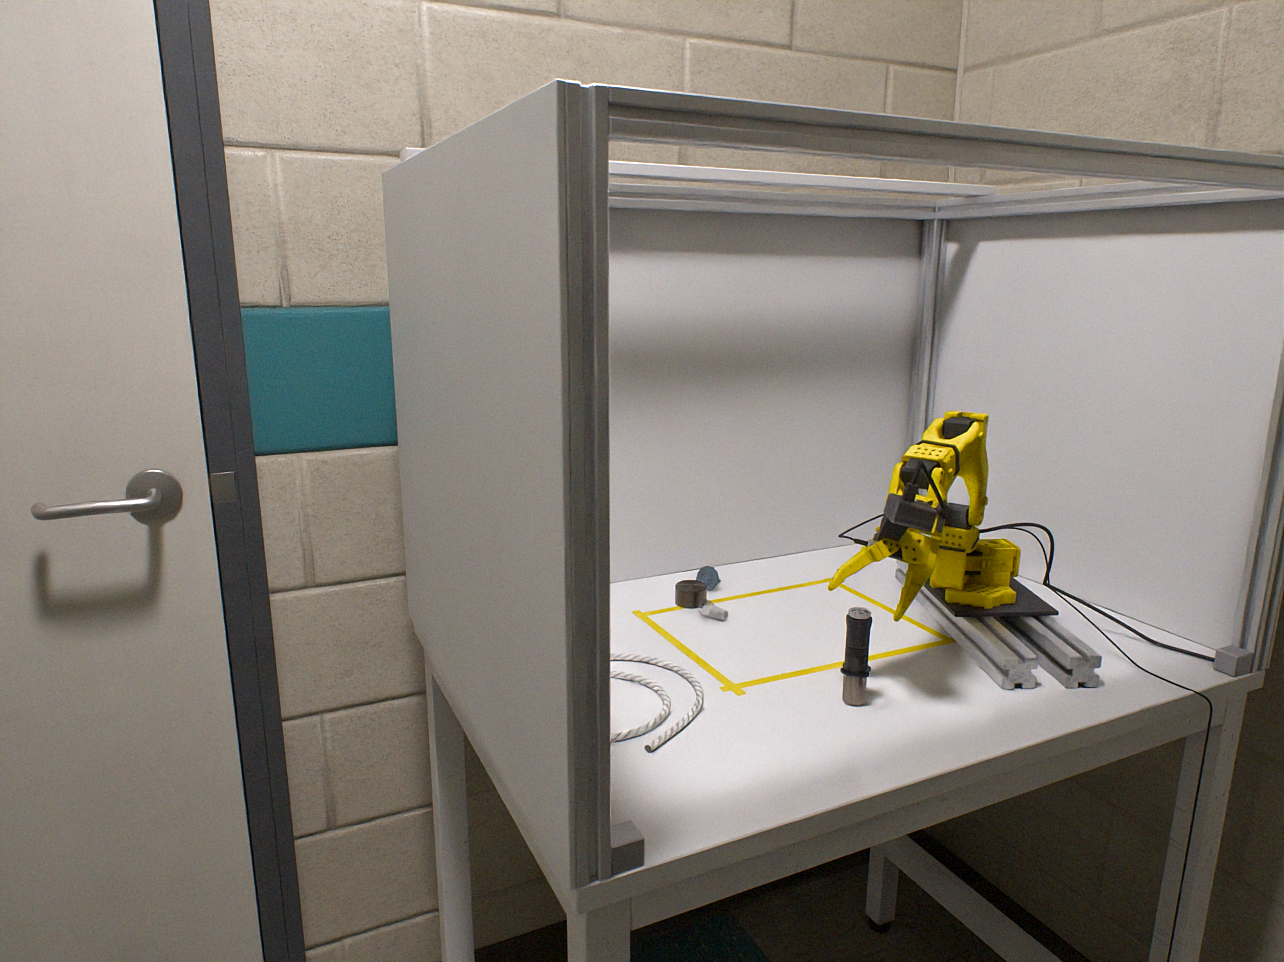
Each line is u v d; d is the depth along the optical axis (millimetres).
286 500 1246
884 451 1531
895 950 1686
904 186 1277
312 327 1212
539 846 761
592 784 673
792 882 1854
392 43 1179
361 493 1290
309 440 1242
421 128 1218
